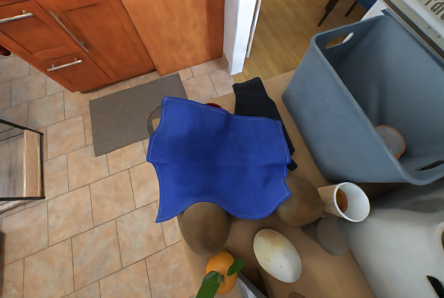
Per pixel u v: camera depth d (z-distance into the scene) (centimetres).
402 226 18.6
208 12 116.3
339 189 28.5
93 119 135.4
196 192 28.4
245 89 37.3
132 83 149.0
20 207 112.8
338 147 25.4
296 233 28.4
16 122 134.4
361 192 24.9
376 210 24.4
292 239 28.1
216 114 27.8
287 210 23.7
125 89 145.8
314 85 26.2
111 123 134.4
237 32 112.6
